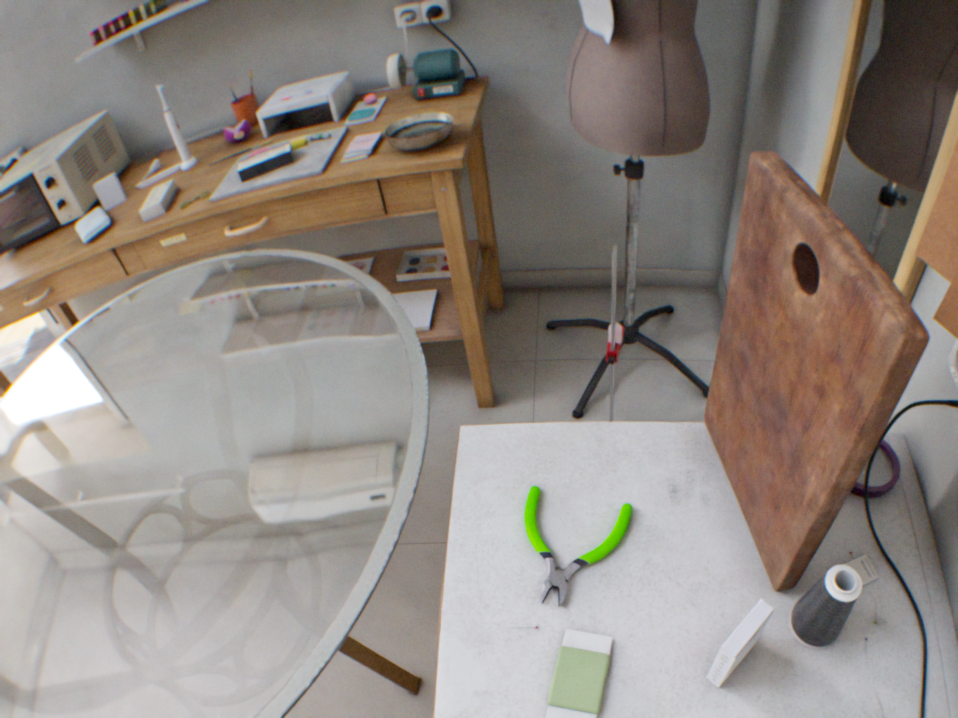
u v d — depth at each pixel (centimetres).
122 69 100.1
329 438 82.2
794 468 59.7
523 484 80.6
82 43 85.2
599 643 71.7
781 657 70.9
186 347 92.8
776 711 68.6
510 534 77.9
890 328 38.0
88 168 109.4
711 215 171.5
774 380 58.4
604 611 73.7
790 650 71.2
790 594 73.8
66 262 109.6
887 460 79.6
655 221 175.1
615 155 153.4
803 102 96.1
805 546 63.3
